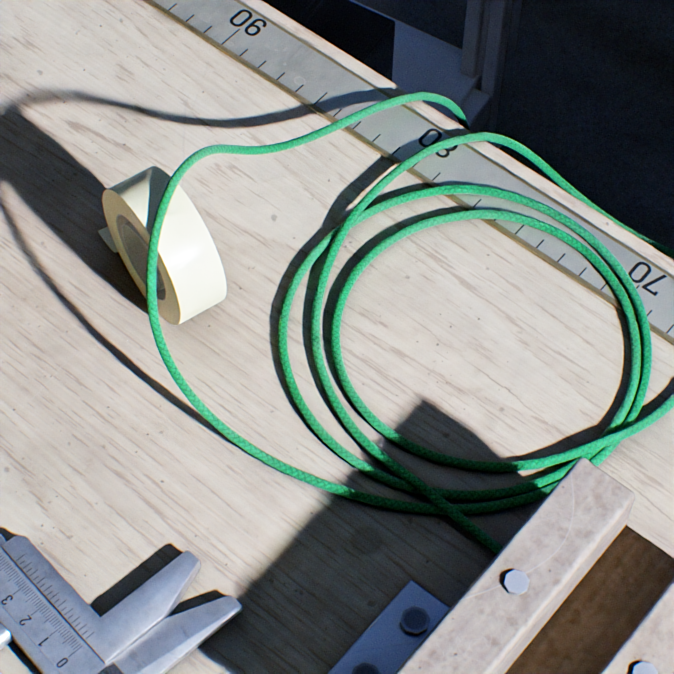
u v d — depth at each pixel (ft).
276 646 1.866
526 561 1.744
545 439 2.019
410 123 2.271
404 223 2.187
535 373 2.069
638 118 6.129
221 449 2.000
